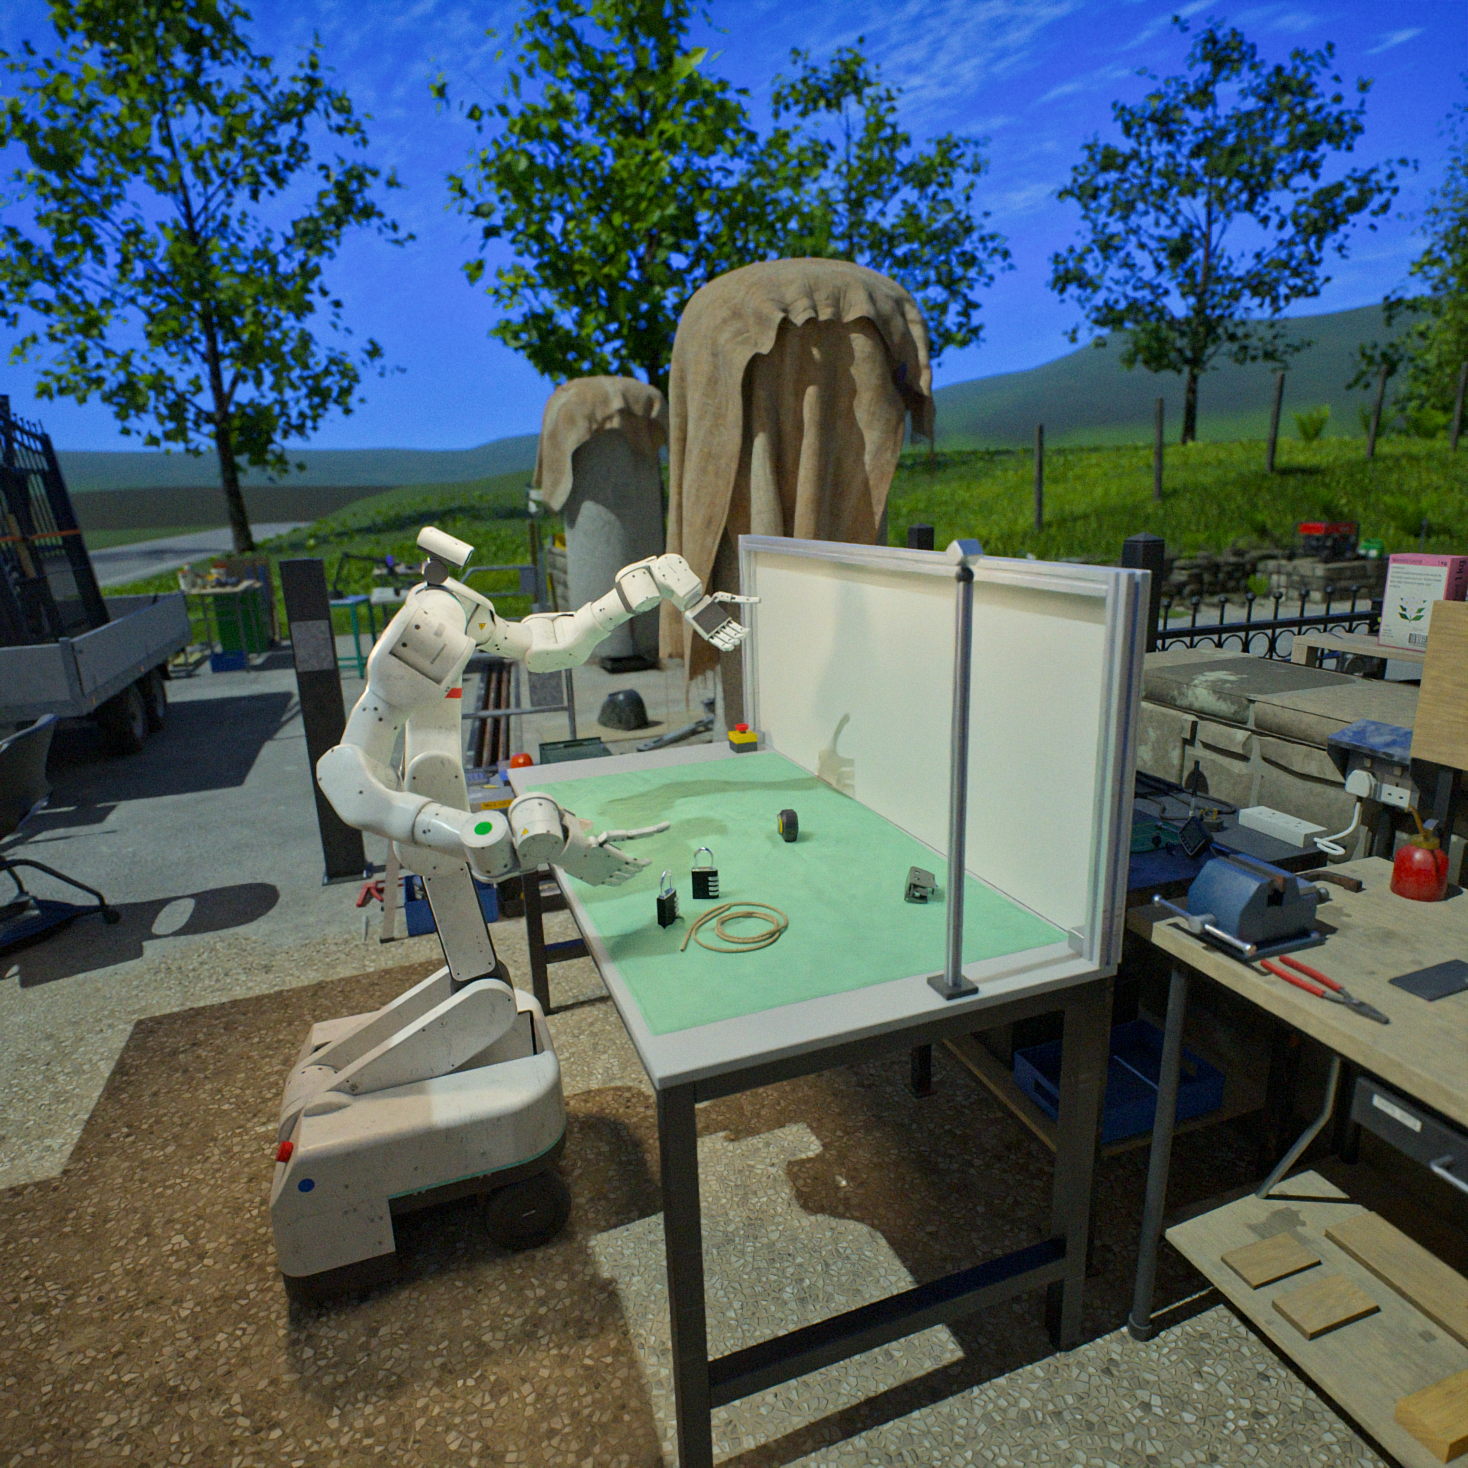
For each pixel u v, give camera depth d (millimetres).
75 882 3633
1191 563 11779
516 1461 1595
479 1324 1861
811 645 2555
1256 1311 1554
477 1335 1837
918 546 3740
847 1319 1585
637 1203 2164
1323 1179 1838
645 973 1577
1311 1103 2104
